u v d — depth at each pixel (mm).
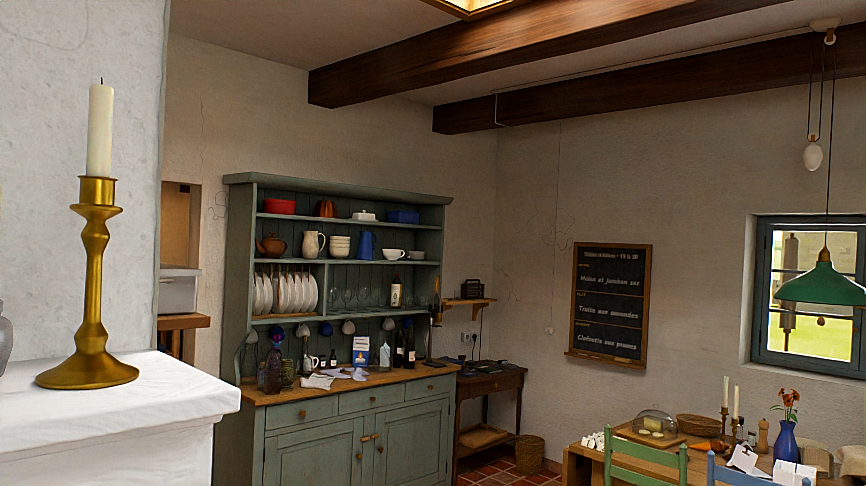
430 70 2892
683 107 3911
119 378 578
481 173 4932
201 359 3274
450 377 4027
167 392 561
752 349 3758
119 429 508
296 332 3618
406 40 3032
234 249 3265
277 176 3174
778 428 3450
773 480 2570
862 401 3163
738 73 2910
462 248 4799
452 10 2575
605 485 2753
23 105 656
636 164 4139
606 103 3432
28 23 656
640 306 4061
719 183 3733
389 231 4184
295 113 3654
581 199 4454
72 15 687
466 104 4245
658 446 2982
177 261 7713
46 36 670
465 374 4330
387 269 4185
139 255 749
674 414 3897
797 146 3421
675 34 2799
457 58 2758
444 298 4545
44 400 517
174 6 2744
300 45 3217
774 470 2567
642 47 2998
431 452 3932
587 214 4413
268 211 3290
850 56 2575
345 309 3879
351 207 3938
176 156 3151
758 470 2732
